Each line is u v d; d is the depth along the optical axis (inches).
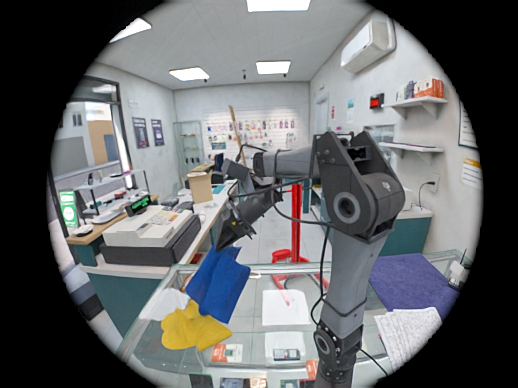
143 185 144.48
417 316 16.51
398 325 16.20
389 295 20.43
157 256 30.96
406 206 48.73
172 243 31.86
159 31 76.48
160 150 170.15
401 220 47.91
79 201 84.96
